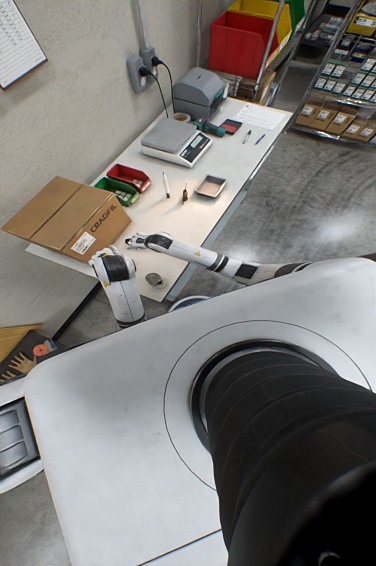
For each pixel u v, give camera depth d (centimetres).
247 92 127.8
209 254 50.1
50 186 64.9
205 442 9.1
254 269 48.5
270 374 7.3
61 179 65.8
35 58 52.5
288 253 177.8
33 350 110.9
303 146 218.4
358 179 204.1
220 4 104.3
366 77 158.8
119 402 9.9
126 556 8.2
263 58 96.0
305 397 5.2
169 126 91.9
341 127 198.4
